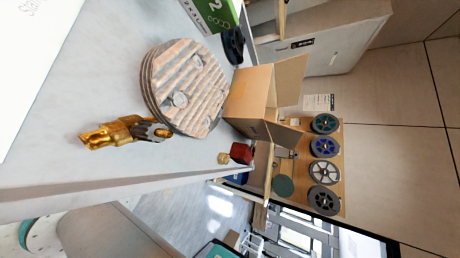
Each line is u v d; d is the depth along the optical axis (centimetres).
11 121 6.4
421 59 136.8
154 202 89.0
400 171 117.0
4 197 5.8
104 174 10.0
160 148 14.3
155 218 90.9
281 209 419.4
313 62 151.9
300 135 20.6
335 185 129.7
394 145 124.2
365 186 123.6
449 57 127.8
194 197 130.0
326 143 132.5
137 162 12.2
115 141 8.9
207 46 20.3
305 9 132.2
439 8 114.1
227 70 27.2
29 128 6.9
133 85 11.3
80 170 8.8
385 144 127.2
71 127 8.2
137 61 11.4
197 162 20.6
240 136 38.9
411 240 102.4
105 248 32.9
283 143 33.8
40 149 7.3
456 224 96.2
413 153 117.2
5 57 6.1
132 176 11.8
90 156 9.2
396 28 134.8
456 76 121.4
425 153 114.1
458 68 122.6
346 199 126.3
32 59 6.7
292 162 153.5
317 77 179.4
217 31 18.0
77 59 8.2
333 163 136.2
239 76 29.1
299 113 173.8
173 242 109.0
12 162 6.6
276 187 139.0
